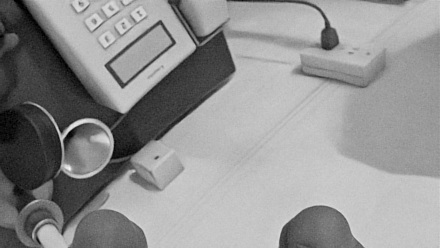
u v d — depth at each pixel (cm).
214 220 40.4
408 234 34.5
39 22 28.9
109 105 36.9
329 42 49.7
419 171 38.9
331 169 41.5
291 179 41.8
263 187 41.9
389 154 41.2
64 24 28.4
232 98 54.8
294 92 52.3
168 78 47.5
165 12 35.4
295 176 41.9
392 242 34.3
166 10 35.4
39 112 30.0
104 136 37.6
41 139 29.5
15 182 32.6
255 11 76.9
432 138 41.5
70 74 36.1
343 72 49.8
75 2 28.0
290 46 61.9
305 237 9.6
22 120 28.7
